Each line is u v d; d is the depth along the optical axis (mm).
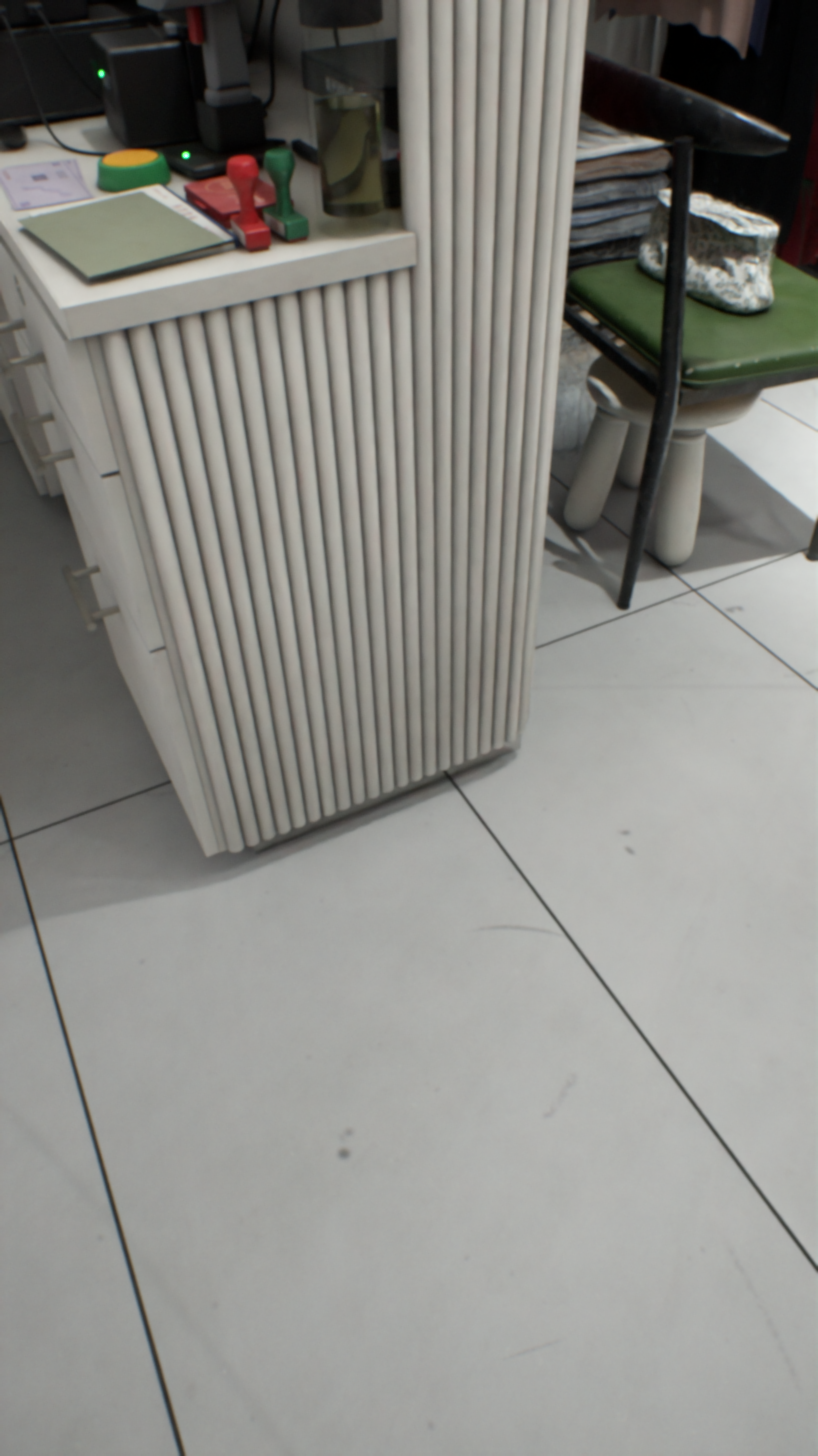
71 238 853
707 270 1543
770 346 1454
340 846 1341
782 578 1744
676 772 1418
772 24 2053
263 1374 900
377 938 1233
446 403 983
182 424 870
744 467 2021
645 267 1657
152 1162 1042
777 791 1385
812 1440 851
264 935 1242
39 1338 927
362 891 1286
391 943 1227
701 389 1448
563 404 2043
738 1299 930
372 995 1176
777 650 1604
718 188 2347
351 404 939
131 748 1492
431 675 1227
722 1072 1092
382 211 847
